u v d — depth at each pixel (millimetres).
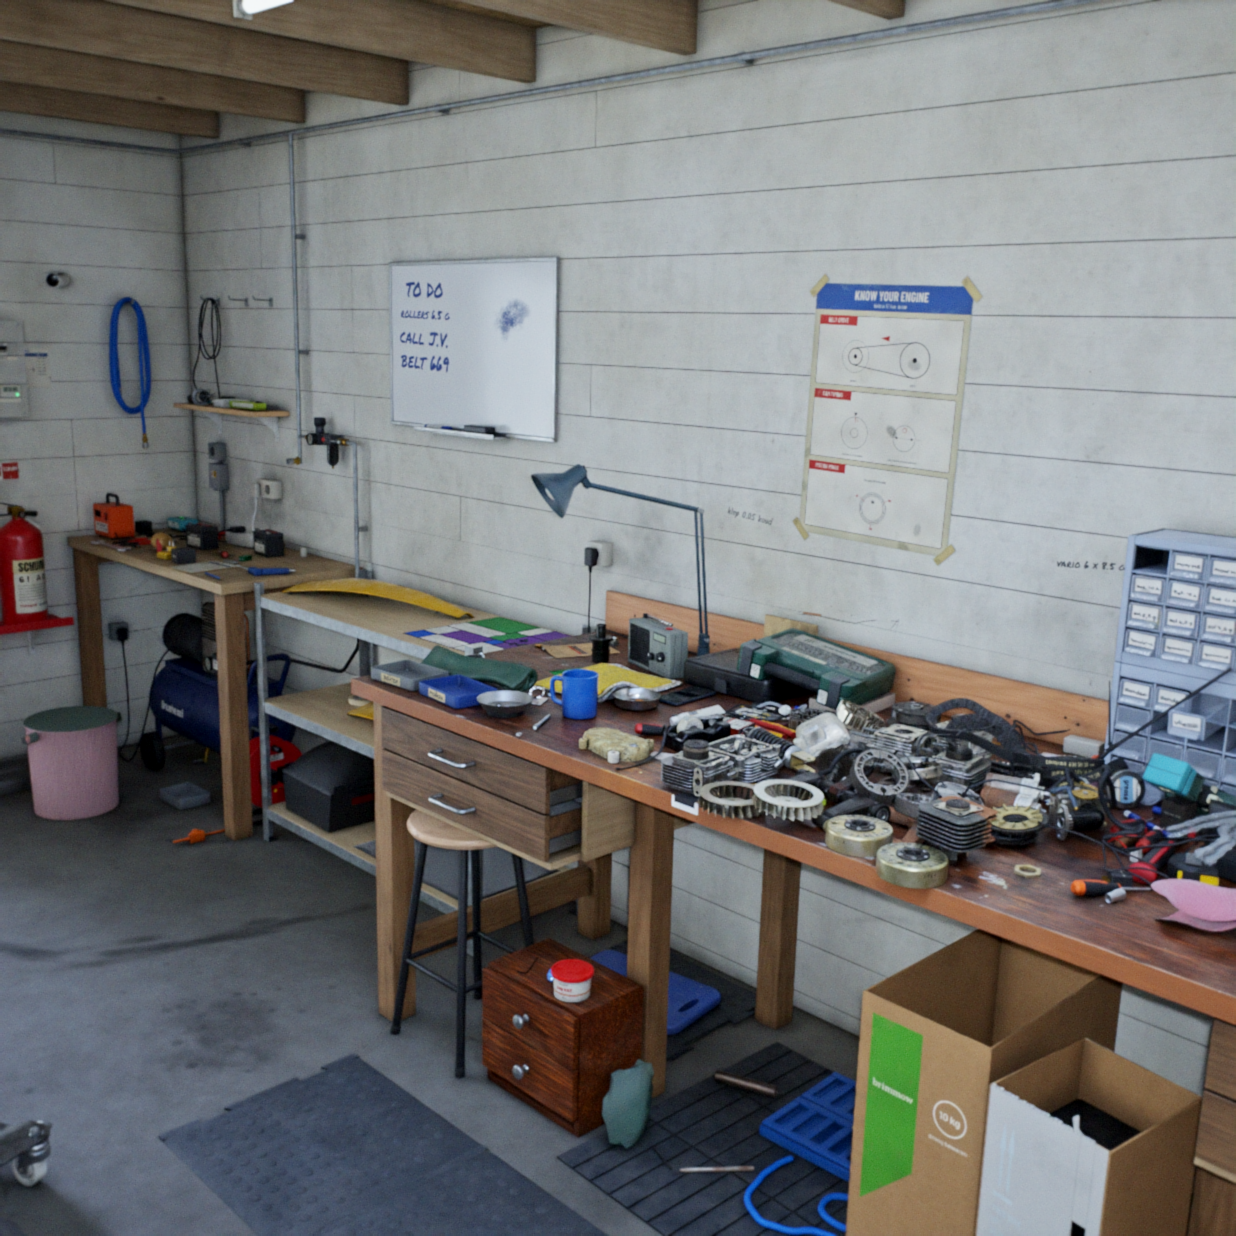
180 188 5194
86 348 5044
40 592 4911
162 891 4063
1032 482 2767
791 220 3117
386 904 3274
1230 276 2427
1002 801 2347
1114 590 2670
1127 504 2626
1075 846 2221
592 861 3762
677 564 3539
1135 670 2480
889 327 2963
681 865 3689
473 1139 2857
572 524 3819
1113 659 2692
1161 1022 2726
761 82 3124
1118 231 2564
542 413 3831
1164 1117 2078
